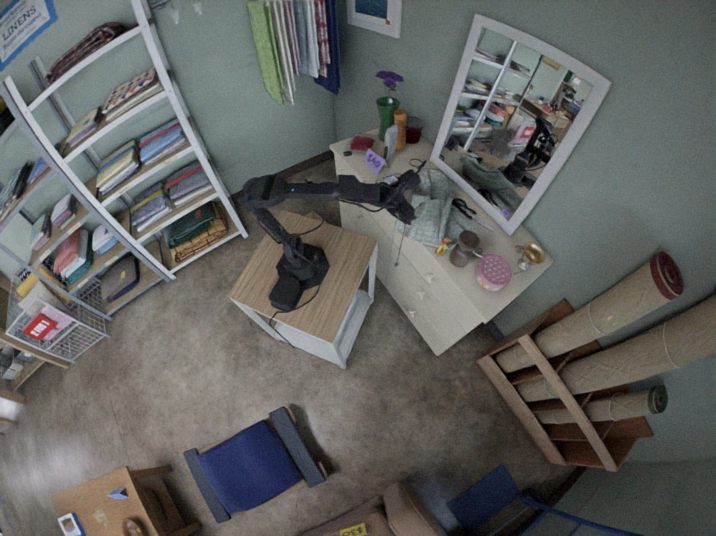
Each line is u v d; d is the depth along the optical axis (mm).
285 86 1313
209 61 1184
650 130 422
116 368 1474
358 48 1307
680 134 341
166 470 1140
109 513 667
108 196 1070
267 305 1005
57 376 1349
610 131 540
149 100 878
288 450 1212
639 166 507
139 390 1422
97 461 1100
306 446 1353
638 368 583
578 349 1023
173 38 933
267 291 1032
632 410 652
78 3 366
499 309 887
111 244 1354
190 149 1223
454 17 734
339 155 1246
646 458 716
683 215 428
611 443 898
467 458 1312
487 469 1271
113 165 1075
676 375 556
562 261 952
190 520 1043
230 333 1658
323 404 1473
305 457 1199
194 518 1056
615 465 720
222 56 1207
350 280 1058
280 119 1825
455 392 1504
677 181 410
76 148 756
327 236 1153
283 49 1070
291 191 693
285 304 951
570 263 918
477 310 887
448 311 1114
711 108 215
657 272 469
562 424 1190
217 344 1619
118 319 1657
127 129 1155
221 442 1181
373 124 1663
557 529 821
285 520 1126
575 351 1045
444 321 1196
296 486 1142
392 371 1569
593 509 759
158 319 1678
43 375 1318
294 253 948
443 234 984
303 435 1383
